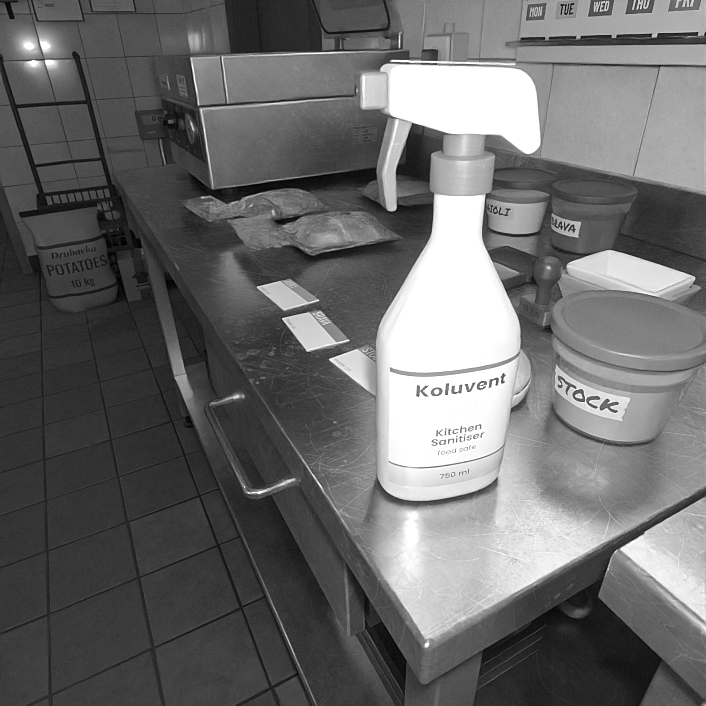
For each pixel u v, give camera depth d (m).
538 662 0.910
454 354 0.312
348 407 0.474
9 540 1.441
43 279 3.088
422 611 0.303
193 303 0.713
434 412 0.330
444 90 0.252
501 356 0.322
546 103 0.957
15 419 1.915
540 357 0.541
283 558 1.107
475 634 0.304
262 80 1.076
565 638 0.945
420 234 0.895
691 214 0.760
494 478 0.383
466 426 0.341
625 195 0.738
